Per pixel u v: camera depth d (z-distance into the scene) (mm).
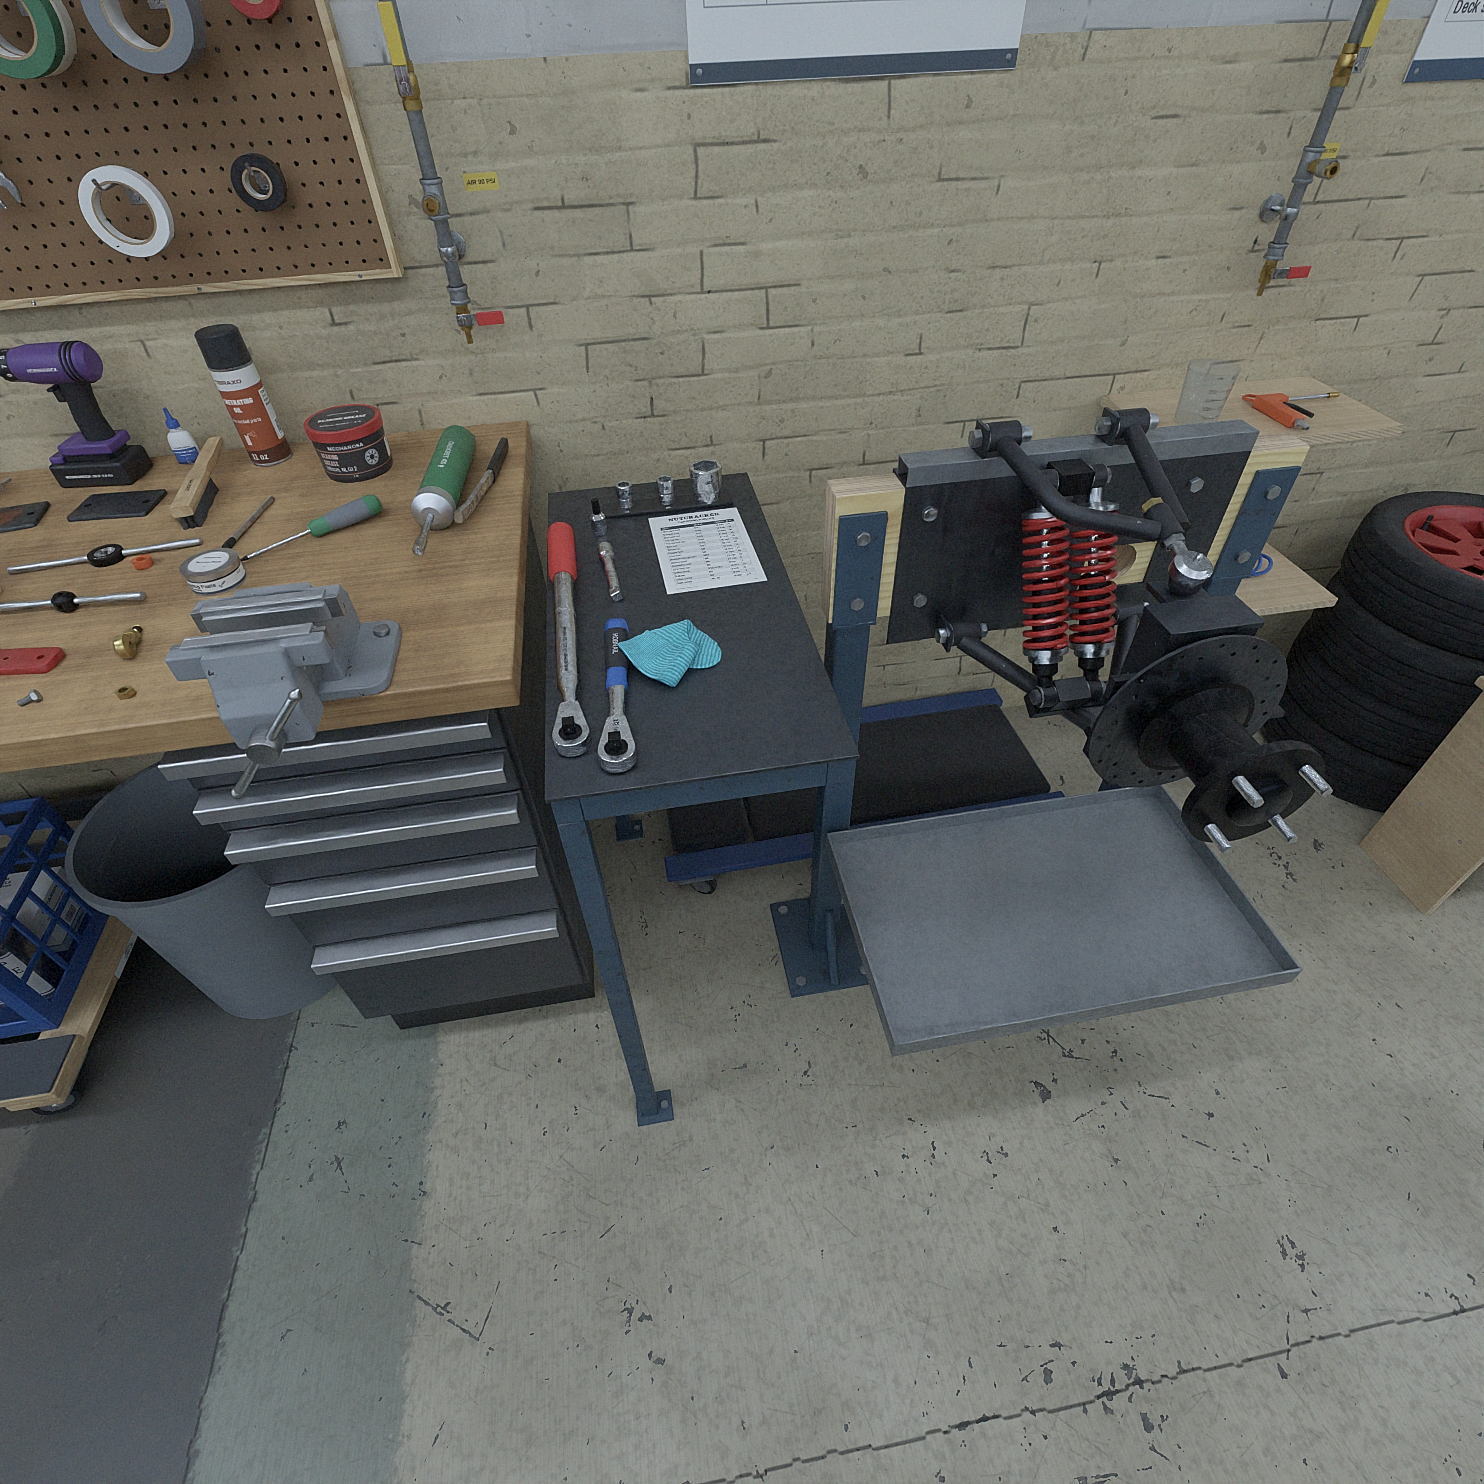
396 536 1142
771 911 1710
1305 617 2127
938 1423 1102
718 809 1765
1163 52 1223
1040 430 1625
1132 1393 1119
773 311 1386
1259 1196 1293
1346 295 1537
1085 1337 1167
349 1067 1496
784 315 1393
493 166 1182
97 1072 1502
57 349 1164
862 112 1212
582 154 1190
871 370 1484
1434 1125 1363
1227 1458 1066
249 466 1330
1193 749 817
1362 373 1658
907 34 1154
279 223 1165
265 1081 1481
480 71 1107
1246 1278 1213
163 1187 1352
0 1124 1436
